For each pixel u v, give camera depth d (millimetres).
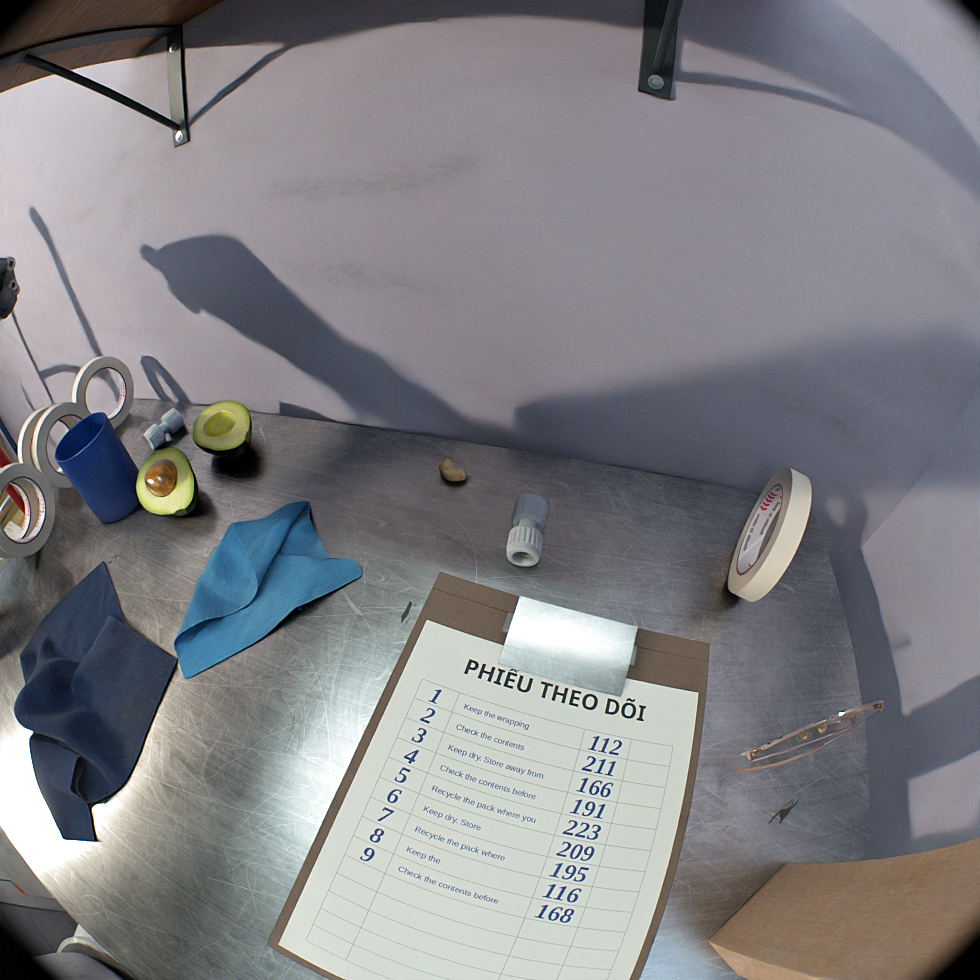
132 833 135
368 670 263
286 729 225
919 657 274
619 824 189
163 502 321
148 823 146
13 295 183
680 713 240
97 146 214
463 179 265
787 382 321
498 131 233
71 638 227
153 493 321
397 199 283
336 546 335
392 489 383
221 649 257
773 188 210
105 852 111
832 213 204
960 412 259
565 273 307
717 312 297
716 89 171
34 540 274
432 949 127
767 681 253
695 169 221
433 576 321
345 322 377
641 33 154
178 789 174
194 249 328
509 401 411
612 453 431
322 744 222
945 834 108
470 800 202
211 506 356
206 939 95
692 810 192
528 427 429
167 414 419
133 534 321
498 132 233
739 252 256
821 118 153
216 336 412
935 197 143
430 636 282
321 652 269
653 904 146
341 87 211
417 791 204
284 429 441
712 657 272
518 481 396
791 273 252
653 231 265
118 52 111
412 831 185
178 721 210
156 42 137
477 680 260
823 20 88
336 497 373
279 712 233
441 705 246
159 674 230
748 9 111
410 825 188
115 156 231
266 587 290
